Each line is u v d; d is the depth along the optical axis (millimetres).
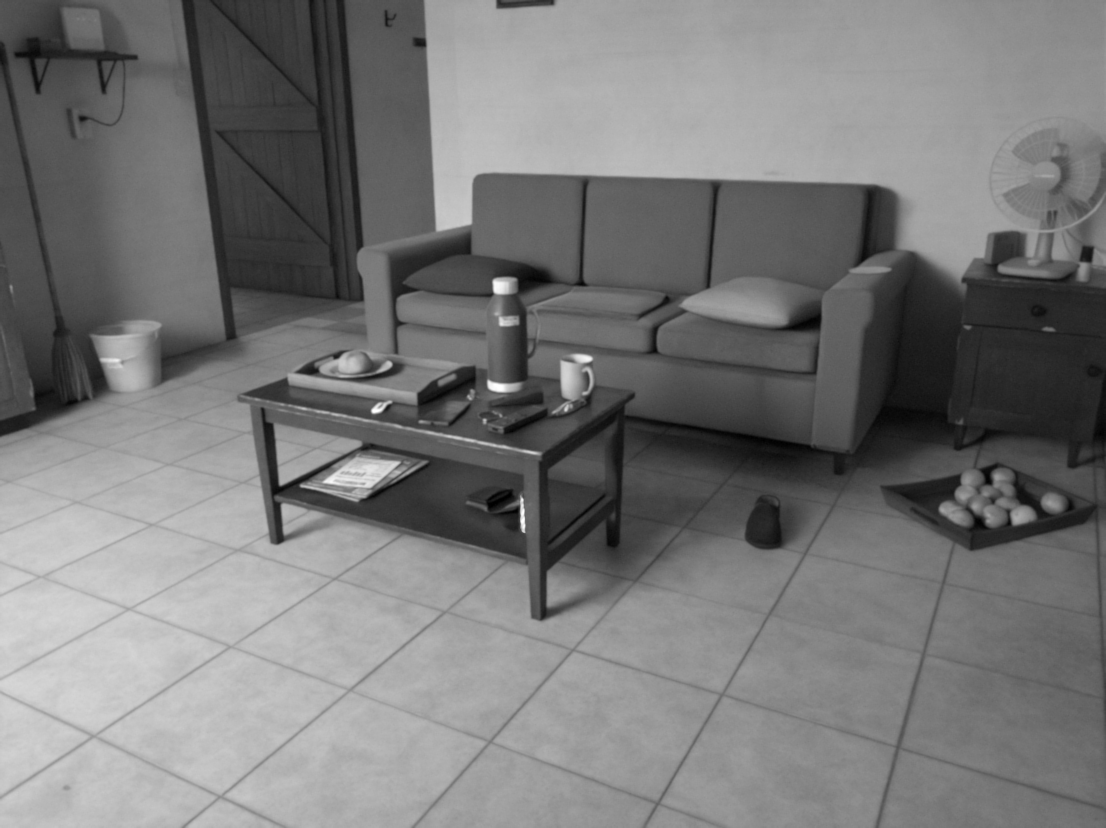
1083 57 2825
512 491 2321
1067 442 3052
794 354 2717
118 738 1679
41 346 3660
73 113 3599
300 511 2604
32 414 3450
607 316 3016
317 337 4533
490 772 1583
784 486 2733
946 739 1651
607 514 2300
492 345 2230
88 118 3605
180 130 4083
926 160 3121
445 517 2218
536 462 1909
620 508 2355
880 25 3067
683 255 3336
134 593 2177
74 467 2939
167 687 1825
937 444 3048
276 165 5278
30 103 3479
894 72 3089
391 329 3430
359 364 2357
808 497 2656
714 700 1765
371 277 3391
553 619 2047
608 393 2244
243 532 2480
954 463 2889
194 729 1701
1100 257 2917
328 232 5254
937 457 2938
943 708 1734
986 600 2103
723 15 3300
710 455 2977
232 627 2031
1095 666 1856
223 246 4387
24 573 2276
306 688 1816
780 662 1882
